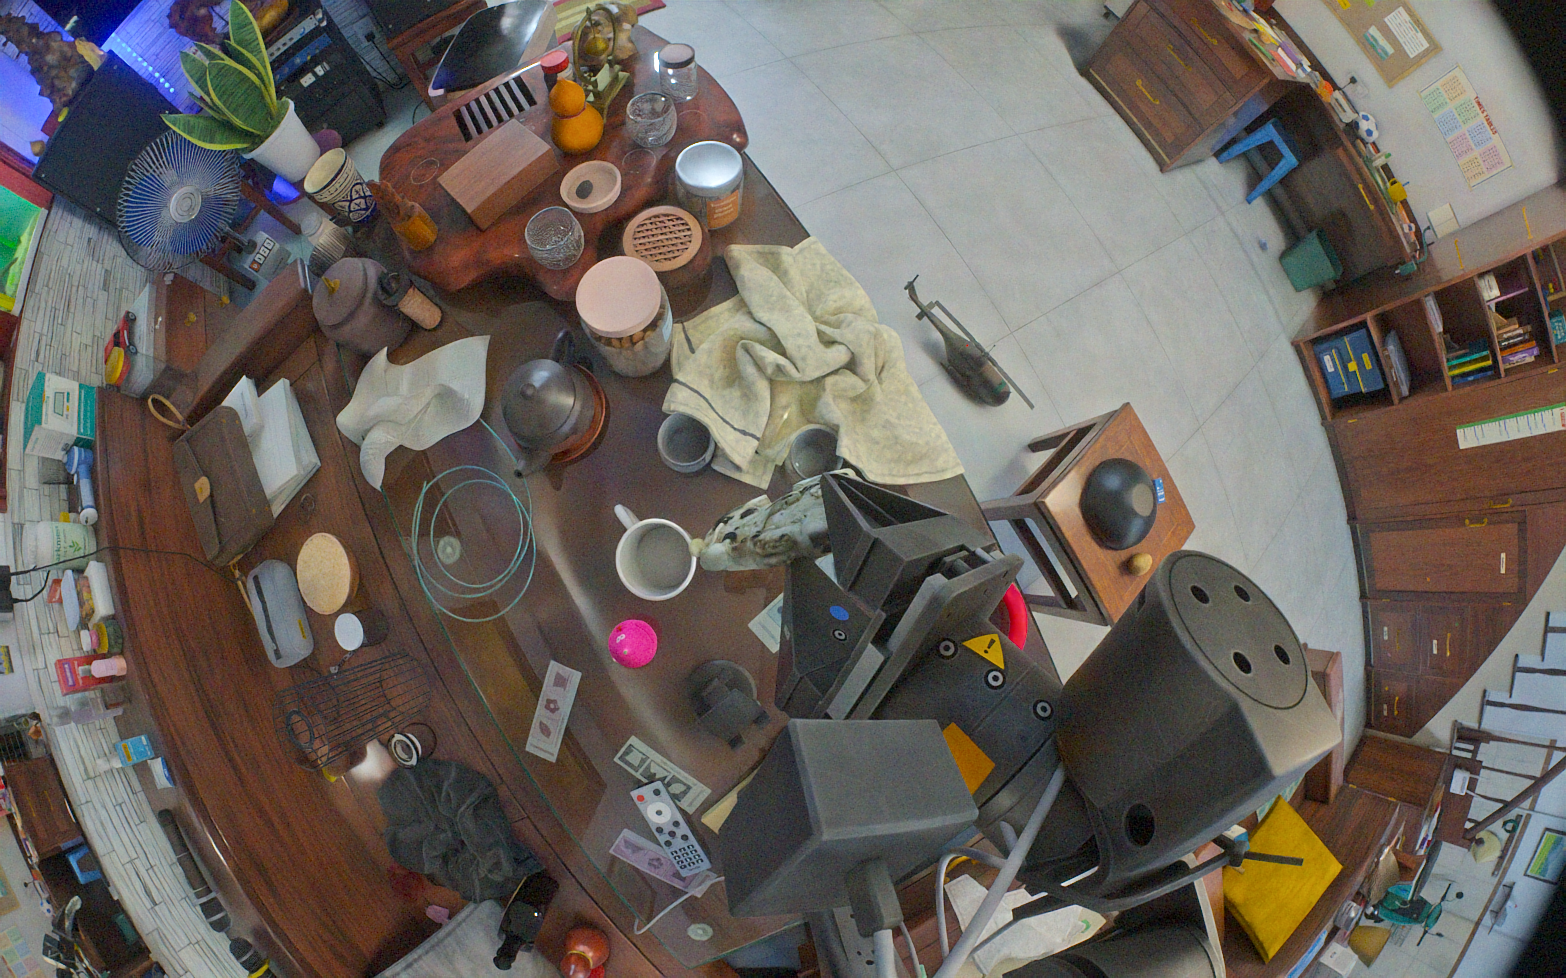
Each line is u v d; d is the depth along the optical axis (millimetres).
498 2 1310
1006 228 1285
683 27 1310
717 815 581
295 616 707
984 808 143
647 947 729
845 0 1356
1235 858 75
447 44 1088
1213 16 671
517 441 575
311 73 824
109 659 368
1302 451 1302
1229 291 1333
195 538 662
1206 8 670
